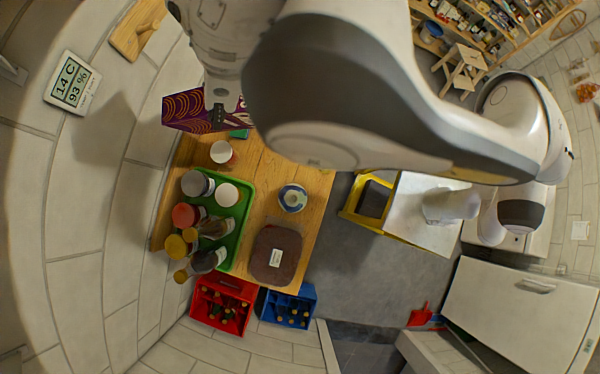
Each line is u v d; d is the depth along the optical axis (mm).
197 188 599
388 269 1518
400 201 756
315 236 698
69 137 237
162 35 381
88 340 269
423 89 78
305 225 703
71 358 169
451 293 1335
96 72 239
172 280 817
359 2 70
